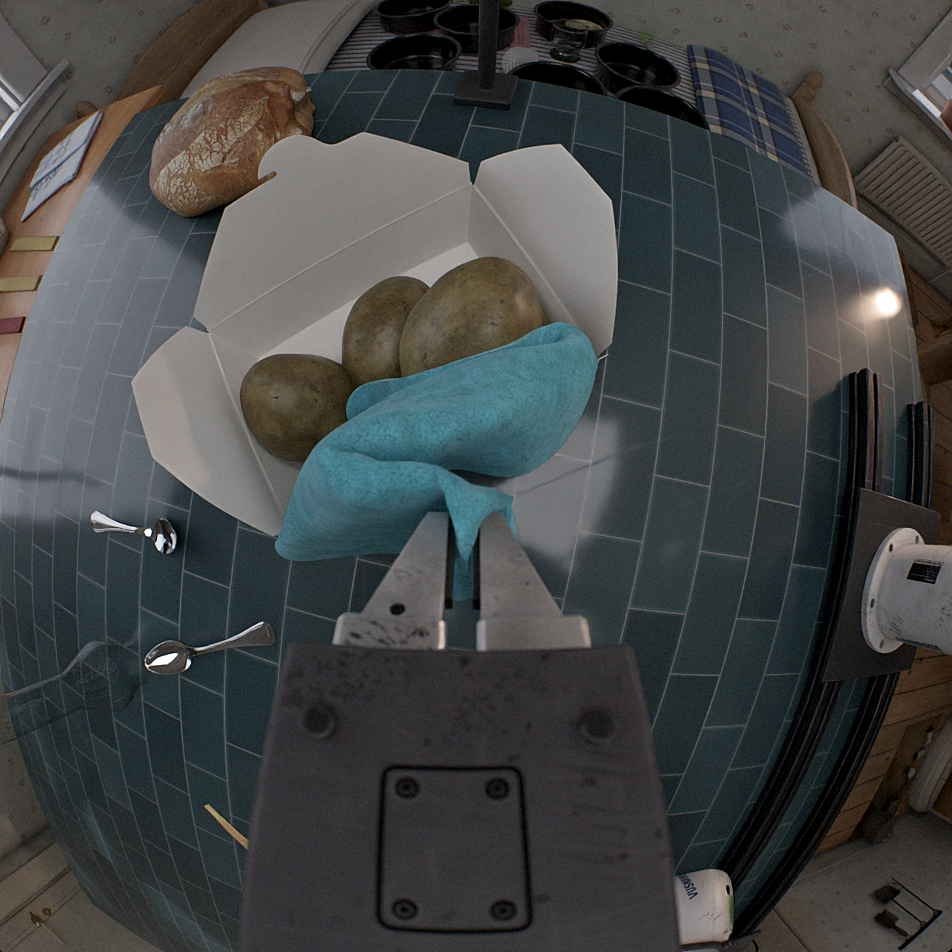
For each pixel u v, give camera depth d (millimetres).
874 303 354
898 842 807
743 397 339
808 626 323
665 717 315
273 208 214
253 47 655
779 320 347
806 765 280
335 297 322
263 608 318
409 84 364
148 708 304
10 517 314
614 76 724
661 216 352
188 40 615
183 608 315
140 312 337
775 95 797
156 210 347
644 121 364
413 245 315
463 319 198
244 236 219
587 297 246
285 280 275
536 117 361
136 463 325
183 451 200
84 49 325
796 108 847
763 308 347
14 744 509
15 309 371
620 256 347
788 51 673
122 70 508
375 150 214
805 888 828
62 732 292
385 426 143
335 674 67
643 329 342
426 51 771
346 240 273
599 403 336
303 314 318
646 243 349
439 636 91
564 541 327
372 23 807
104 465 324
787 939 563
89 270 341
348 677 66
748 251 352
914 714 1103
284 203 215
